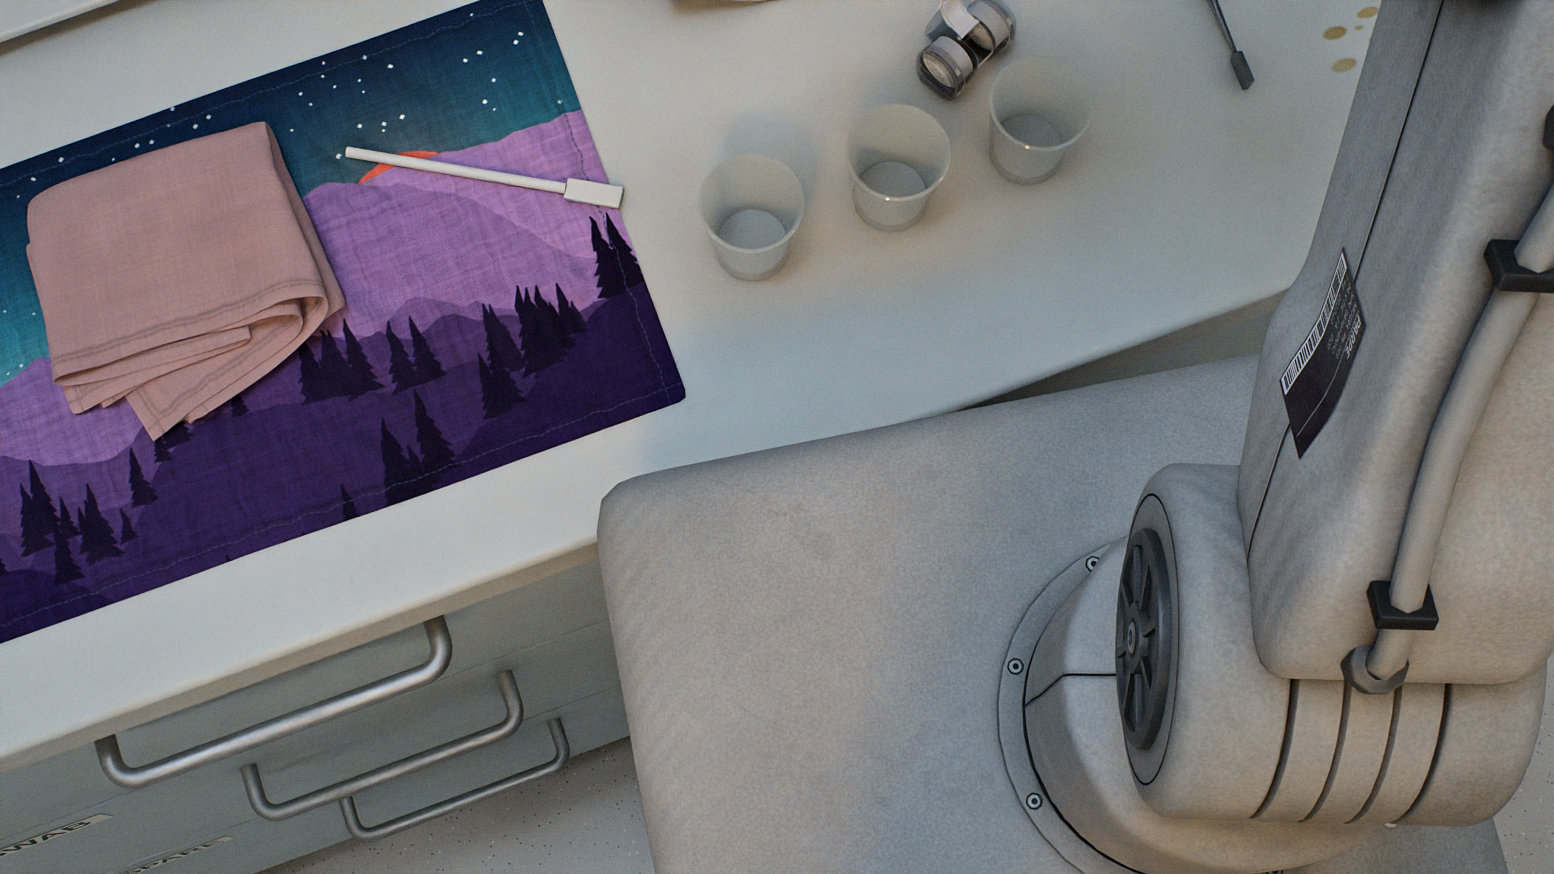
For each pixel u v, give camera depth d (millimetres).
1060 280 749
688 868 558
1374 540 323
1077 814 523
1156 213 757
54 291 729
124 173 744
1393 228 302
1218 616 379
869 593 576
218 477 726
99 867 1147
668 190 761
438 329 743
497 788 1232
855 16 784
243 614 711
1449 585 327
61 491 724
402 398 735
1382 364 306
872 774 559
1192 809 399
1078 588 538
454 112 771
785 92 774
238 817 1157
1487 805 392
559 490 724
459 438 730
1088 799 495
